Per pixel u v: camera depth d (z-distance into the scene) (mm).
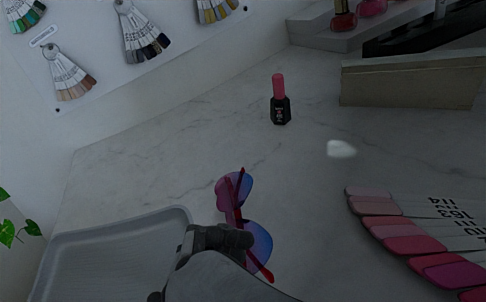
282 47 182
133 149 384
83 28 391
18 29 434
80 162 486
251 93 211
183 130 310
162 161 296
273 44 194
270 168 118
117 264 199
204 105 306
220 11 222
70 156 579
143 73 376
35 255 760
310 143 83
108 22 362
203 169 214
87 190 379
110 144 461
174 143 305
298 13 133
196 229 86
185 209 175
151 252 180
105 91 433
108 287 178
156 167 296
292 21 143
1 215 734
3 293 563
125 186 316
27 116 579
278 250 65
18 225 773
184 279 52
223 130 226
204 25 265
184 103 365
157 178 275
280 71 169
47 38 435
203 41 280
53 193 682
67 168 604
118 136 465
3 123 627
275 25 177
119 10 340
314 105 93
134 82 409
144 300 133
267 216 92
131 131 442
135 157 359
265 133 149
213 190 176
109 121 479
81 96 464
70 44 419
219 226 79
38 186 695
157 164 300
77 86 435
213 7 229
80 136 535
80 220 320
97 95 446
